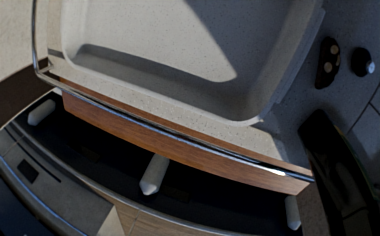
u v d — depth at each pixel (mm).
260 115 179
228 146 398
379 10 82
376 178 240
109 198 1728
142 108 258
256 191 2267
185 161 460
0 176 1168
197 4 156
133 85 191
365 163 224
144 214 1729
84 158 1785
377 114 164
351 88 163
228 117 193
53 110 2043
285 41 149
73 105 439
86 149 1886
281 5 135
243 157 209
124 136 457
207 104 199
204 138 398
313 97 189
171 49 192
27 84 273
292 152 248
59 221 1328
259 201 2110
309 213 222
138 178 1875
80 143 1917
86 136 2065
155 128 208
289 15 138
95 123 458
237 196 2091
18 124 1569
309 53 161
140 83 194
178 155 451
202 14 162
